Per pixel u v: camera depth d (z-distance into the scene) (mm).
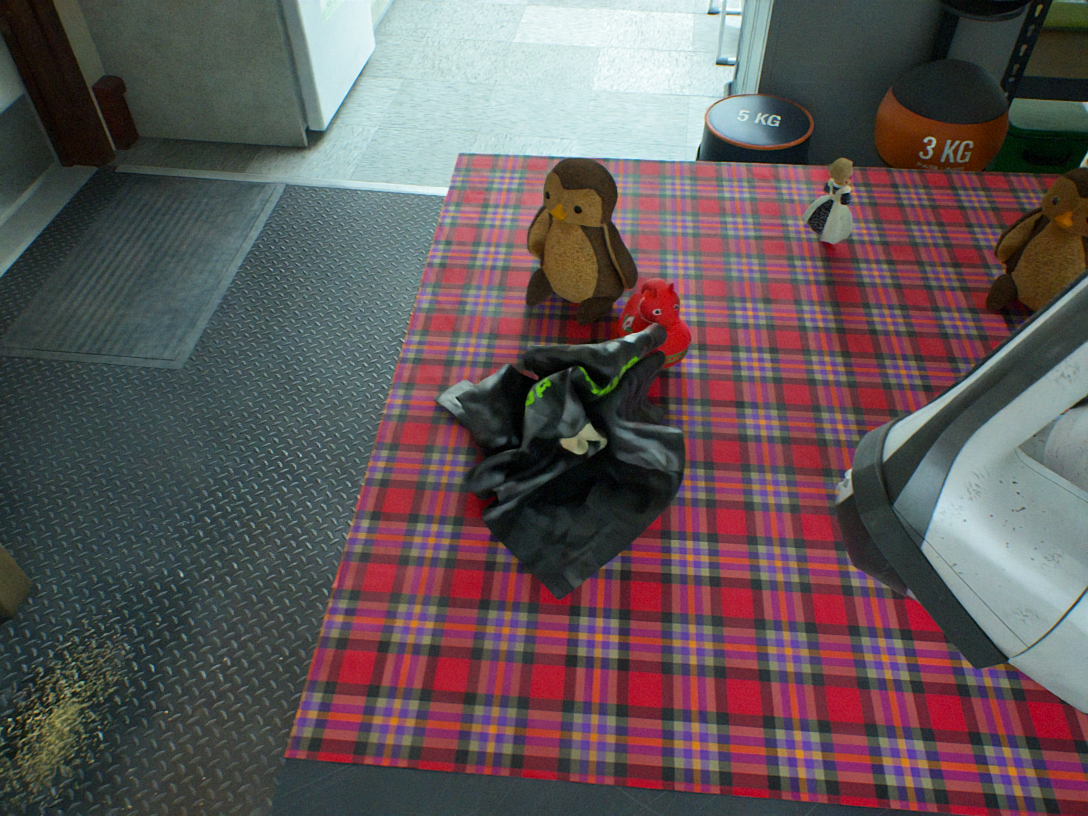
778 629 699
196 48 2390
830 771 622
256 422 1825
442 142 2579
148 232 2276
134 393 1887
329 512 1665
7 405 1866
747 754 631
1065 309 386
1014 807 604
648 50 2973
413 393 882
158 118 2568
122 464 1751
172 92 2499
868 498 449
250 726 1382
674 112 2685
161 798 1308
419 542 759
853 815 603
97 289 2119
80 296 2101
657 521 772
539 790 616
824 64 1710
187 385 1902
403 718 652
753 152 1608
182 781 1325
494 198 1117
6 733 1378
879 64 1695
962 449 426
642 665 679
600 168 875
